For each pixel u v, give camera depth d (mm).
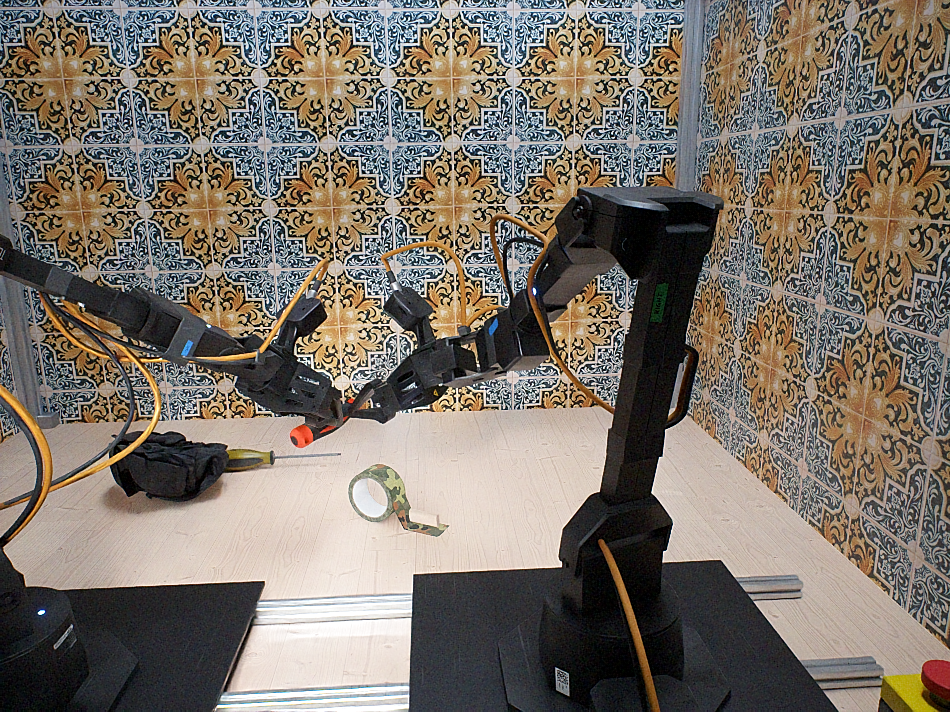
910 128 773
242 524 1023
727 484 1139
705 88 1334
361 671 712
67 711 613
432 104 1363
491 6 1328
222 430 1415
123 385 1454
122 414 1468
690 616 752
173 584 871
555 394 1522
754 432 1168
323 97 1347
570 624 608
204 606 780
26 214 1361
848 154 888
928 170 747
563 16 1341
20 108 1316
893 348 811
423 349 845
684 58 1364
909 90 773
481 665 680
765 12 1092
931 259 746
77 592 809
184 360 712
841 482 922
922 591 773
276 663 725
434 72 1349
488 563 911
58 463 1255
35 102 1315
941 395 736
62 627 619
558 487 1135
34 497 574
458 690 647
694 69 1357
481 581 823
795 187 1018
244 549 953
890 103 805
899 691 600
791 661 680
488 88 1363
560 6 1336
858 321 876
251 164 1367
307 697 648
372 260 1427
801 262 1007
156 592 807
